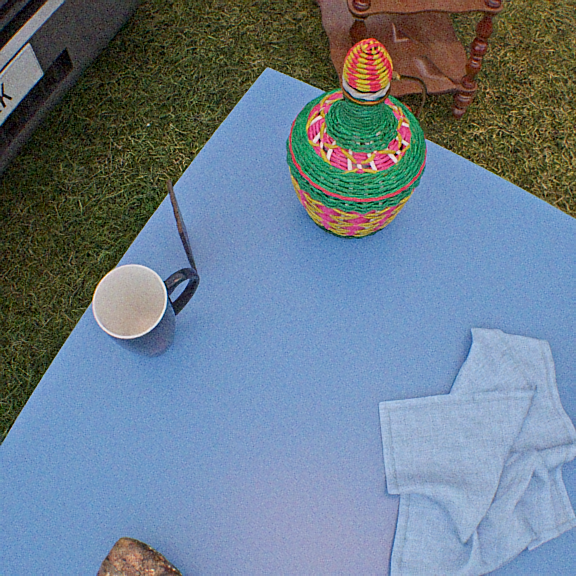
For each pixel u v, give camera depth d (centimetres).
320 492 69.2
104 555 66.0
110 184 187.7
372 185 66.0
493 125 197.2
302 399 73.2
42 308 173.4
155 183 187.9
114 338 64.2
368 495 69.0
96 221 183.6
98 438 71.2
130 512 68.0
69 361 74.6
